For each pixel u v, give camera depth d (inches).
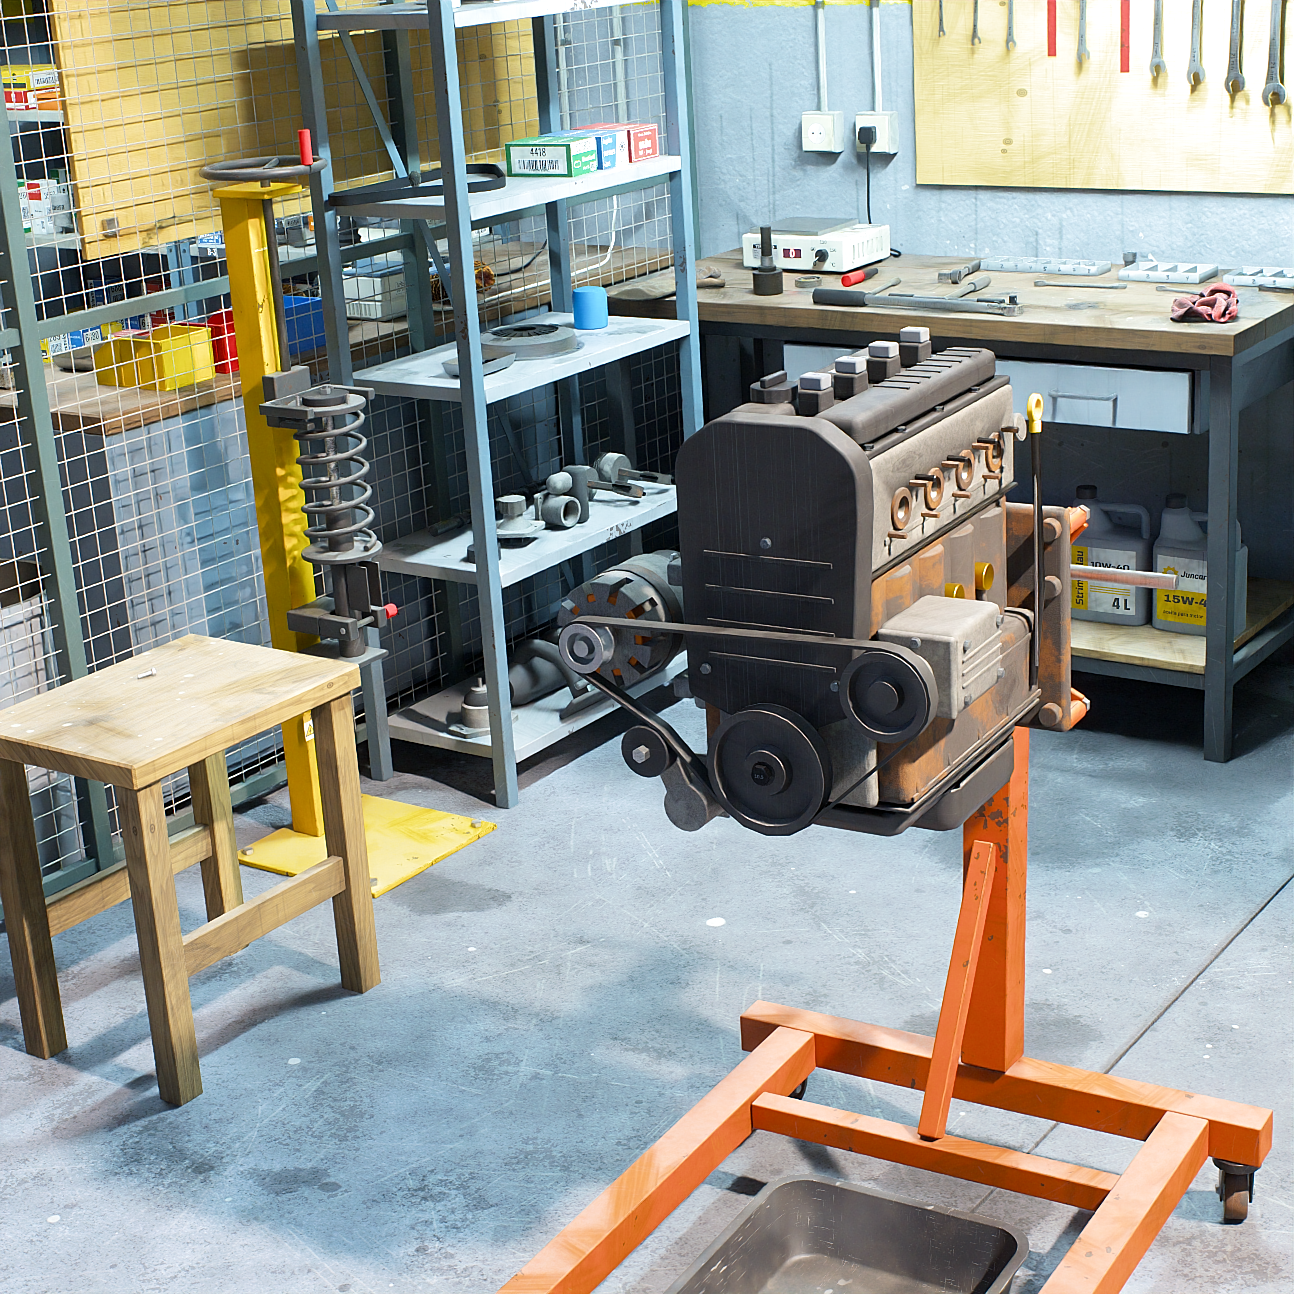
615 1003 156.55
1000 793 126.30
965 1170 123.89
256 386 174.73
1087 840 177.31
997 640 104.37
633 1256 127.93
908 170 219.14
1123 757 192.83
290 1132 142.92
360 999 159.39
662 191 235.67
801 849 178.95
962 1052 131.55
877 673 99.35
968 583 110.22
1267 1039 146.56
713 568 102.90
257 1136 142.71
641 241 238.96
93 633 184.00
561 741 204.29
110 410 177.58
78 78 168.61
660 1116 142.06
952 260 216.59
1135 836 177.48
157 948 143.35
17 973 152.66
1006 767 116.72
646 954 163.32
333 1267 128.68
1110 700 205.73
